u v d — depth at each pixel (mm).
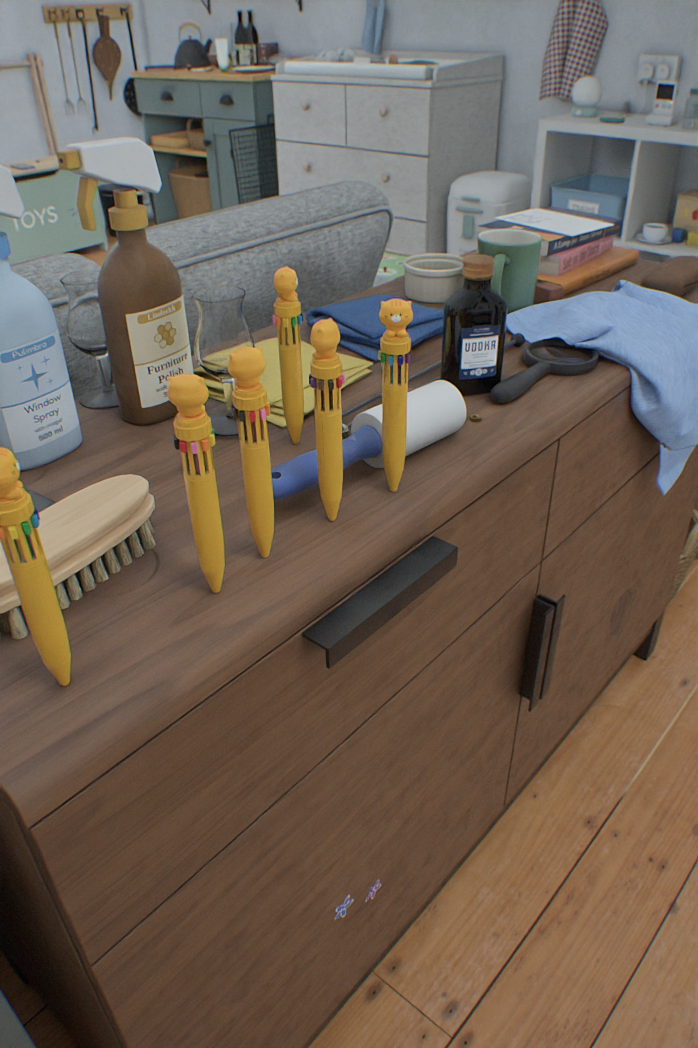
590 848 1213
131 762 472
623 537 1104
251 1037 756
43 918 556
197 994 640
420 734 798
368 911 872
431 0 3220
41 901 520
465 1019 1006
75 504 571
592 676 1256
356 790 730
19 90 4016
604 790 1303
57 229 4002
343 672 630
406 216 3178
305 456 645
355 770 713
